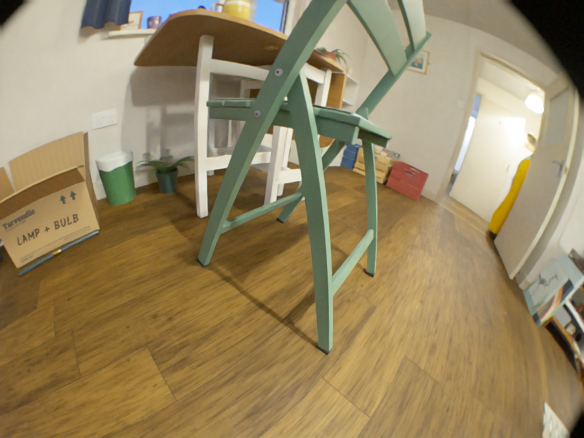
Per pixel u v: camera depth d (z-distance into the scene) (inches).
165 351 15.35
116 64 21.27
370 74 65.61
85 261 21.42
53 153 21.93
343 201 46.78
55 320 13.96
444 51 33.81
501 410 8.78
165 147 41.31
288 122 11.17
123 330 15.84
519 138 42.06
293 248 29.17
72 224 23.02
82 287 18.23
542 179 19.89
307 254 28.49
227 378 14.55
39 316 13.38
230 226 20.91
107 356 13.43
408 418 11.79
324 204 11.48
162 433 10.02
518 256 30.36
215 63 18.75
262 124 10.29
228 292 21.62
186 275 22.64
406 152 73.03
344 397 13.93
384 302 22.85
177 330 17.18
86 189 22.44
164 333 16.66
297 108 9.32
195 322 18.19
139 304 18.48
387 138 15.67
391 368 15.99
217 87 39.83
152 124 35.67
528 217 28.14
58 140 21.47
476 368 14.57
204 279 22.58
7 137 11.74
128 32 17.09
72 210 22.07
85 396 9.96
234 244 28.24
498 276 32.44
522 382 10.18
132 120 31.89
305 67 23.39
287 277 24.49
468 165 81.72
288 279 24.25
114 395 11.08
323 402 13.60
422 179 58.14
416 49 9.93
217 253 26.33
